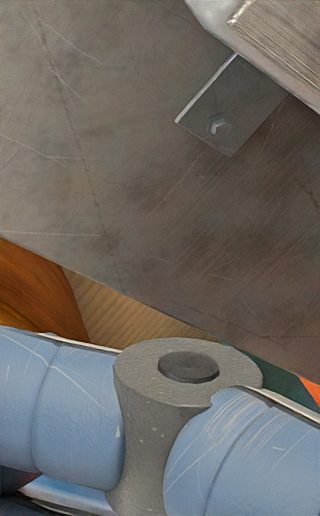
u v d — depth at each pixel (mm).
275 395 98
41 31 249
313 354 368
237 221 312
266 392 98
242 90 277
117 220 297
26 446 101
